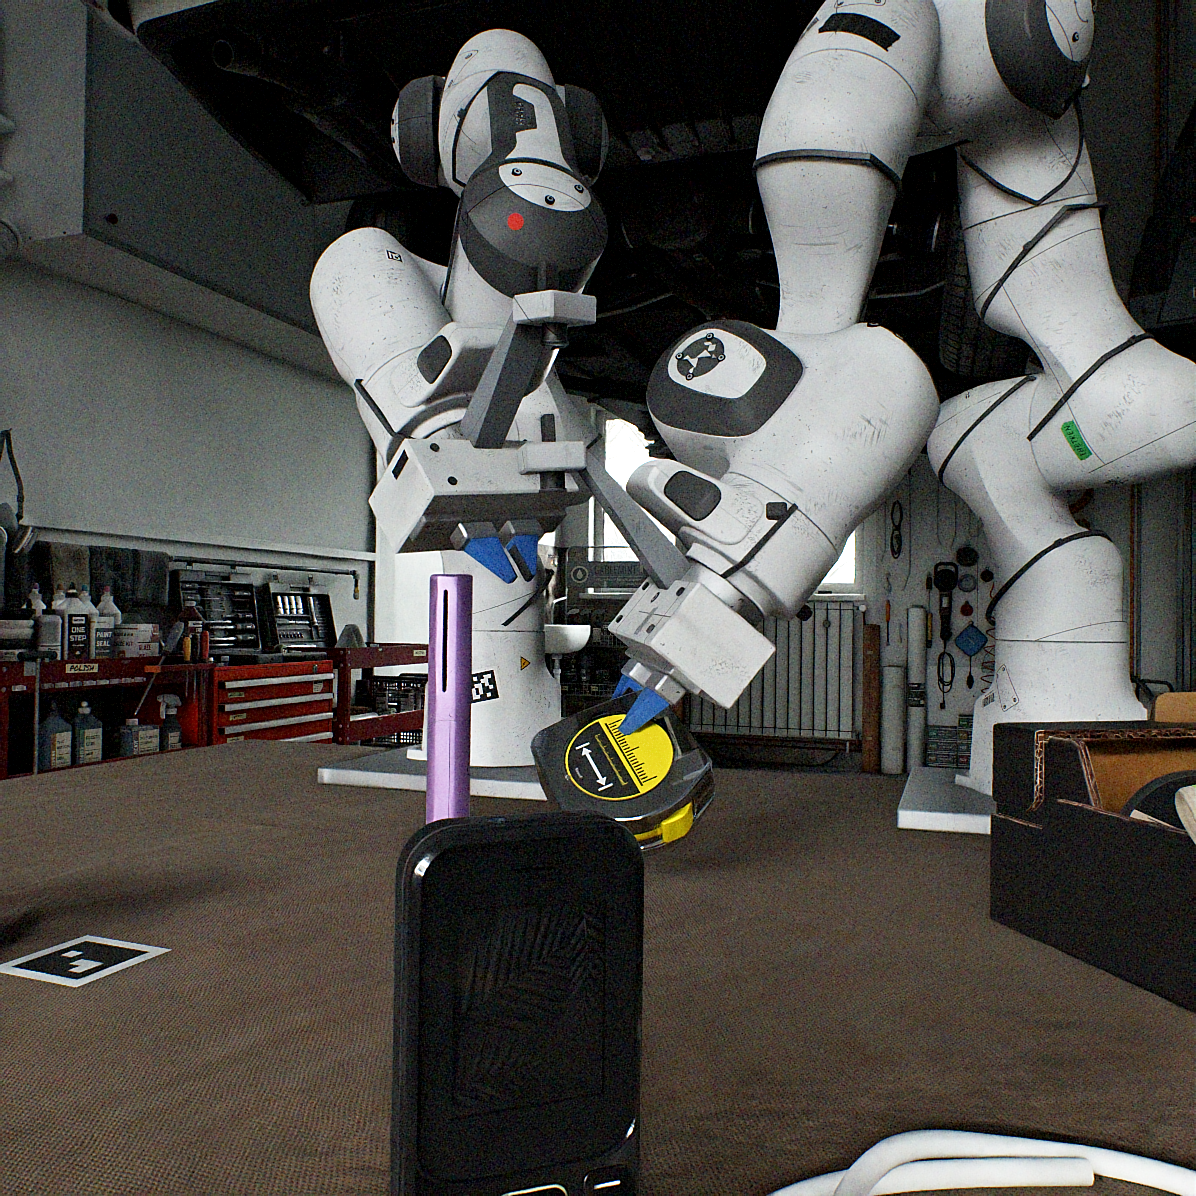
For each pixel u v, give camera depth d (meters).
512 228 0.663
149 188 3.179
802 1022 0.445
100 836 0.793
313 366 4.481
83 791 0.989
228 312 3.689
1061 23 0.745
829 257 0.757
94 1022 0.435
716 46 1.733
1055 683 0.893
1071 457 0.892
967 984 0.494
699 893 0.651
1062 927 0.541
